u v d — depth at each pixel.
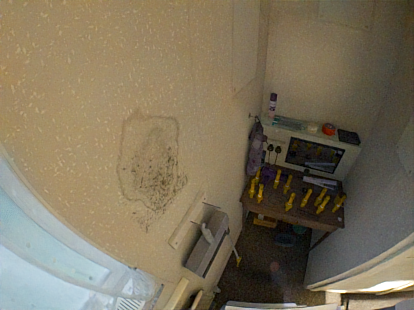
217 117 0.513
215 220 0.563
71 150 0.136
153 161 0.287
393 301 0.708
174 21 0.241
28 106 0.077
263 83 1.024
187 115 0.362
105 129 0.180
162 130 0.295
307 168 1.295
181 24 0.259
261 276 1.200
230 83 0.544
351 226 0.827
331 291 0.994
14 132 0.065
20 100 0.067
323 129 0.959
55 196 0.114
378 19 0.578
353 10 0.614
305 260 1.302
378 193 0.665
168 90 0.284
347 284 0.790
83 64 0.128
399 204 0.474
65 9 0.080
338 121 0.993
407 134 0.529
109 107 0.180
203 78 0.384
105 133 0.181
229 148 0.691
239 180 1.009
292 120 1.083
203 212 0.571
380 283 0.667
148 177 0.280
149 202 0.291
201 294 0.577
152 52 0.223
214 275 1.004
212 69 0.412
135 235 0.257
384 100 0.786
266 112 1.159
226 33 0.425
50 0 0.059
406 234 0.365
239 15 0.465
